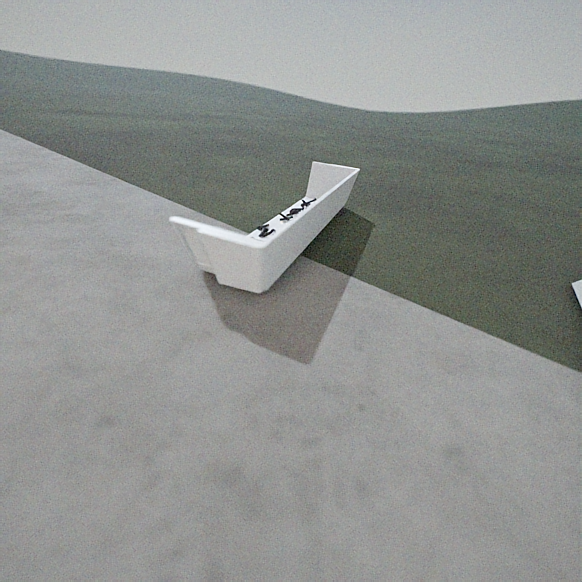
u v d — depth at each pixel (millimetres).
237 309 216
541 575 102
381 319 221
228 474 121
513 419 156
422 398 162
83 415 136
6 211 330
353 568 99
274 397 154
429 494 121
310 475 123
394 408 155
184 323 197
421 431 145
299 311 220
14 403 138
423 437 143
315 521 110
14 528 100
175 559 97
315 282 259
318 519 110
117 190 433
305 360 179
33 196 379
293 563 99
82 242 283
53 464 118
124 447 126
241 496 114
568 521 117
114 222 331
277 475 122
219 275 218
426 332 213
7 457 119
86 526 102
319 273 274
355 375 172
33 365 157
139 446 127
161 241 301
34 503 107
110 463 120
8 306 196
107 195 409
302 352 184
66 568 93
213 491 115
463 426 150
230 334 192
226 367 168
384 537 108
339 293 247
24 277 225
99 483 114
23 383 148
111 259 260
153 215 360
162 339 183
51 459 119
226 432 136
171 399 148
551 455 141
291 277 262
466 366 187
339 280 266
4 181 420
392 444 138
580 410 165
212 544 101
